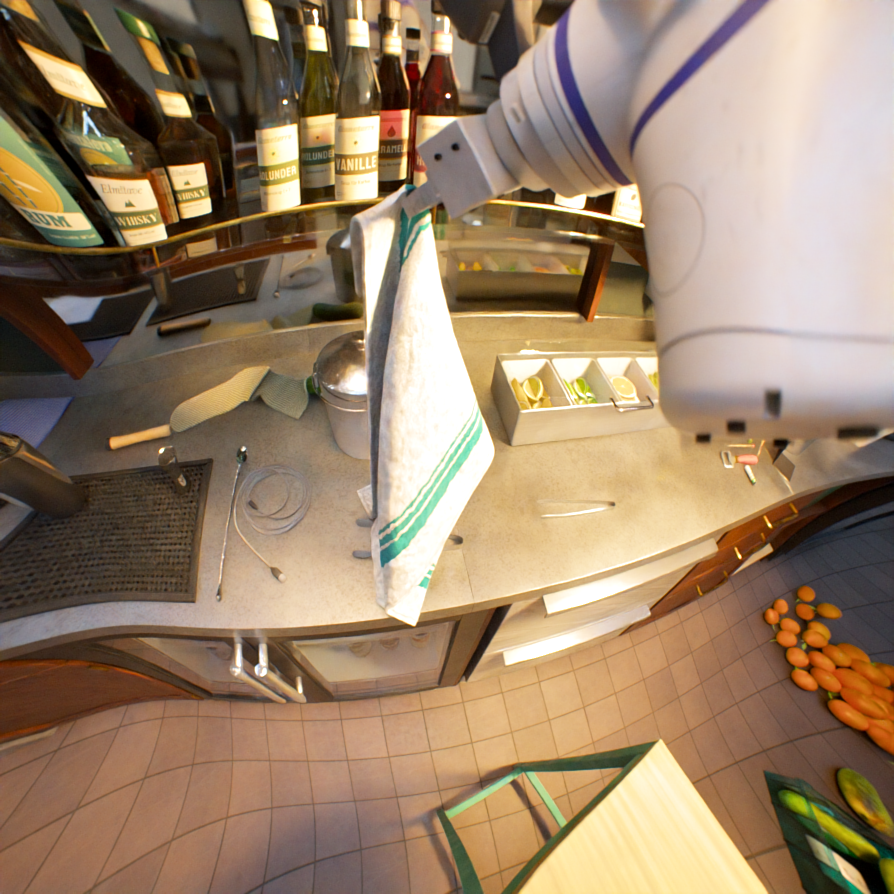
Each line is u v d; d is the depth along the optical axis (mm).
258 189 614
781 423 98
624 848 345
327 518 653
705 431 142
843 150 79
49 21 428
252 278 747
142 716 1019
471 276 874
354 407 629
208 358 838
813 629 1374
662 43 112
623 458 795
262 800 931
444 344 381
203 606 521
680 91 104
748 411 96
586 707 1248
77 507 561
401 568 518
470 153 198
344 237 743
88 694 786
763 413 92
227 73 462
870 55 79
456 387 415
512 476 742
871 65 79
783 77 85
